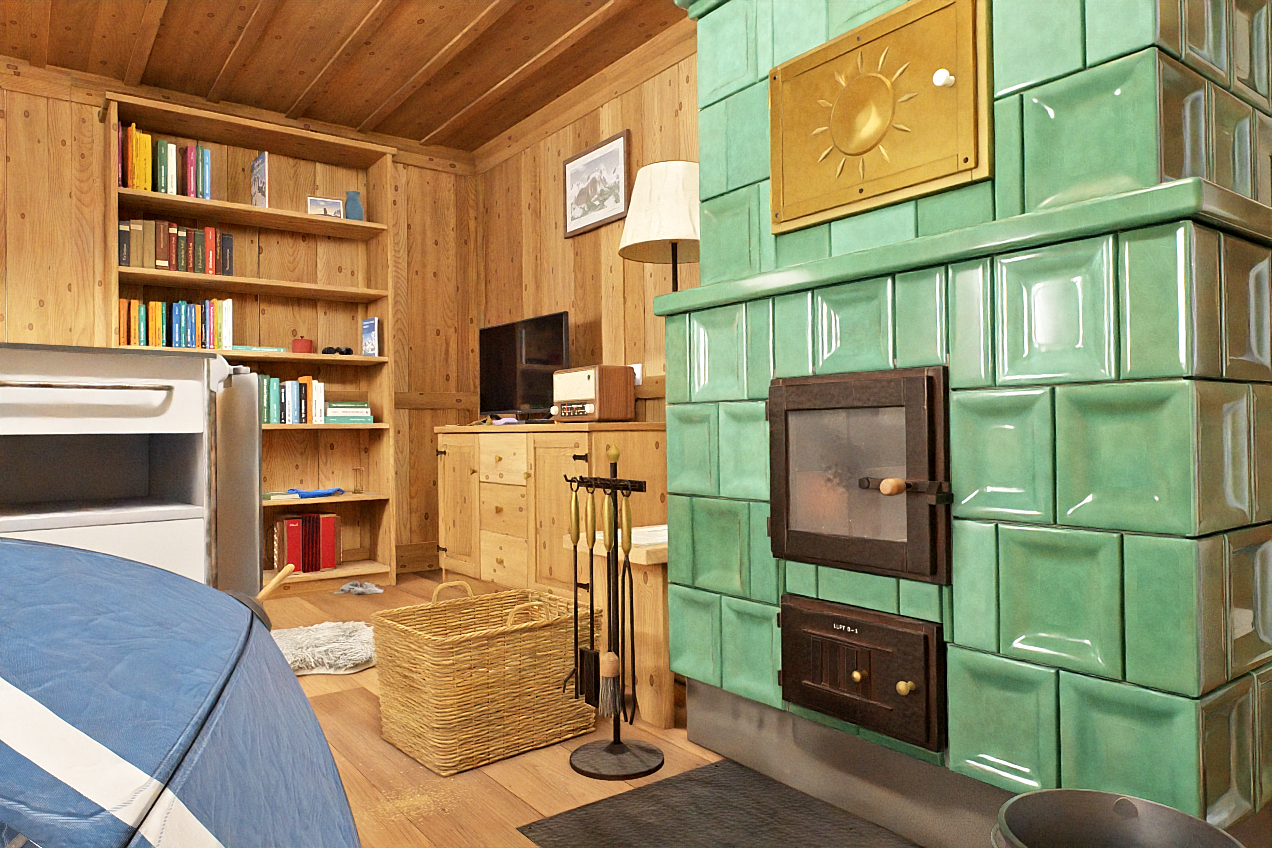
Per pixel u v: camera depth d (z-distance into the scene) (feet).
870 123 5.026
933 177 4.686
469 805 5.338
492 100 12.543
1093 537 3.887
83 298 11.583
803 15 5.561
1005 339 4.230
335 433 13.639
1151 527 3.689
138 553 4.569
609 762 5.836
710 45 6.368
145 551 4.592
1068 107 4.208
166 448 5.392
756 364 5.654
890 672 4.694
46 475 5.337
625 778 5.693
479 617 7.167
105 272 11.685
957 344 4.445
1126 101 3.987
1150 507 3.723
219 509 5.637
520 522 10.939
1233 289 3.965
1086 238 3.916
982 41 4.488
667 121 10.738
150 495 5.704
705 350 6.139
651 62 10.941
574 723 6.473
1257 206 3.864
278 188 13.163
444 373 14.783
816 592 5.254
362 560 13.796
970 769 4.394
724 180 6.194
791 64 5.541
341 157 13.300
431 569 14.544
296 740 2.533
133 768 1.775
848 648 4.907
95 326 11.687
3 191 11.098
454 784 5.660
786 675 5.331
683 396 6.277
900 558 4.607
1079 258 3.948
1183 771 3.590
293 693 2.781
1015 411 4.224
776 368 5.507
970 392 4.386
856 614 4.938
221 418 5.600
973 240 4.295
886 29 4.935
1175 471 3.611
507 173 14.247
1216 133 4.383
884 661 4.727
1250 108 4.566
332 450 13.606
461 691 5.805
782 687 5.360
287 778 2.327
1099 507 3.891
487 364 13.147
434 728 5.798
